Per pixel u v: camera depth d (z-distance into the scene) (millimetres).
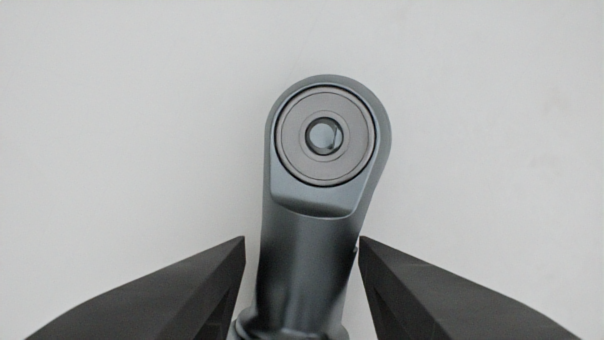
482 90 147
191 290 97
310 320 124
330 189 123
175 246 161
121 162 161
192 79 157
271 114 127
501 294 93
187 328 93
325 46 151
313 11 151
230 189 158
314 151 124
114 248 163
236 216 158
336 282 126
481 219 150
